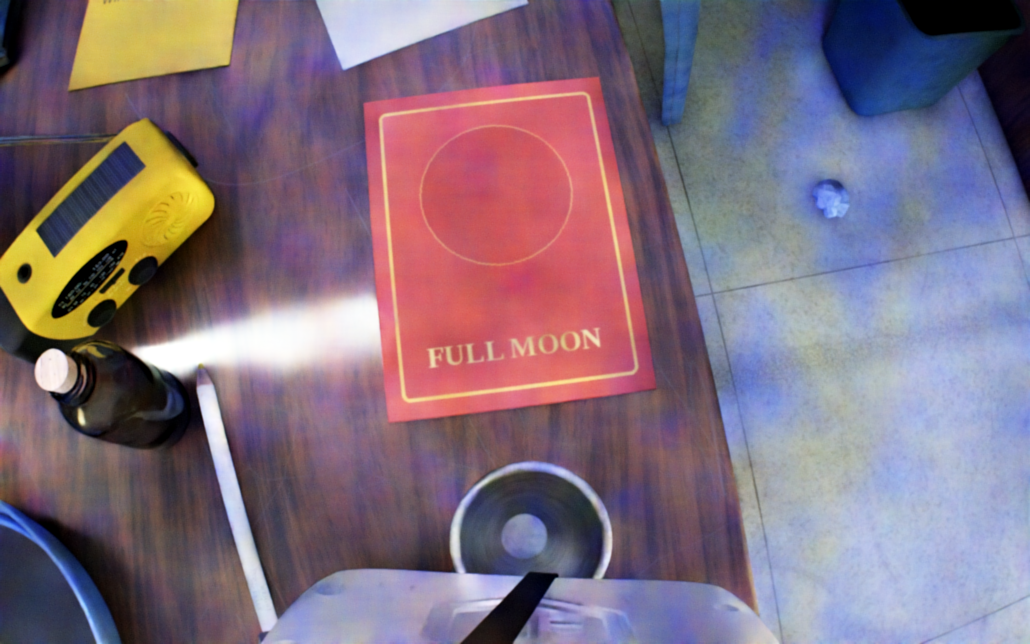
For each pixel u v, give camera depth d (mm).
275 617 322
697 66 1252
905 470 1079
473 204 375
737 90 1241
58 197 318
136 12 408
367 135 385
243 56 401
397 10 406
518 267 367
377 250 369
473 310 362
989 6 1031
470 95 391
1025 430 1092
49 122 392
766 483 1076
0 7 395
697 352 360
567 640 132
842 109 1237
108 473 342
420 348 357
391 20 404
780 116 1230
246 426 349
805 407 1105
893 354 1126
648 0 1287
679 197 1189
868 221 1183
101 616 303
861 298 1149
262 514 339
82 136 311
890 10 998
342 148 386
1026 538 1044
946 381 1115
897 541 1050
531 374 354
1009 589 1023
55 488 339
